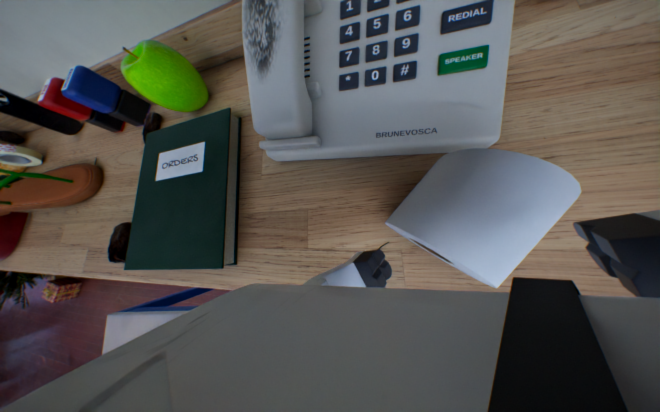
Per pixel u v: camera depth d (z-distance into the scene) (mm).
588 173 118
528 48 144
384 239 146
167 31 216
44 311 1735
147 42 180
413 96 128
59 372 1508
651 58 121
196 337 52
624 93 121
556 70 135
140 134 277
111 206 262
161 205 203
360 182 162
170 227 192
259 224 184
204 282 189
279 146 152
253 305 58
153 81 187
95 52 244
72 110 243
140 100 270
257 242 180
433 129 126
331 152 153
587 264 110
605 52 129
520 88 140
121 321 402
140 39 229
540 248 118
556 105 131
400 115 132
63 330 1599
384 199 153
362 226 154
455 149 132
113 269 234
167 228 193
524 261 119
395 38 128
